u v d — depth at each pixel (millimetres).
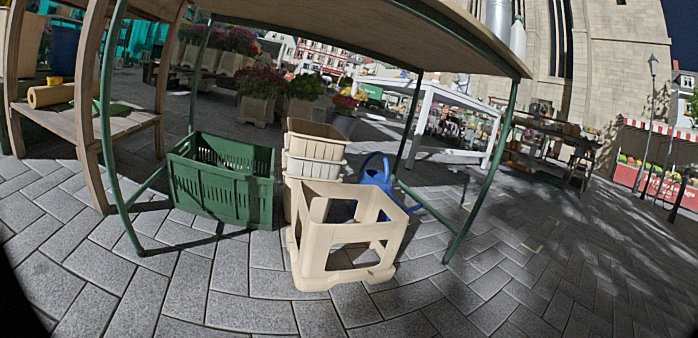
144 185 237
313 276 363
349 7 429
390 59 911
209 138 658
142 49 2393
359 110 6378
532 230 784
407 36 548
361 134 2759
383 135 3108
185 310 111
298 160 602
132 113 377
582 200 1266
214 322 130
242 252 393
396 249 457
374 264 536
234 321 162
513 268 483
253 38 2324
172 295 120
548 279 348
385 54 872
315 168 630
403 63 941
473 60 564
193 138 589
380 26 521
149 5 278
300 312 269
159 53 3014
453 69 775
